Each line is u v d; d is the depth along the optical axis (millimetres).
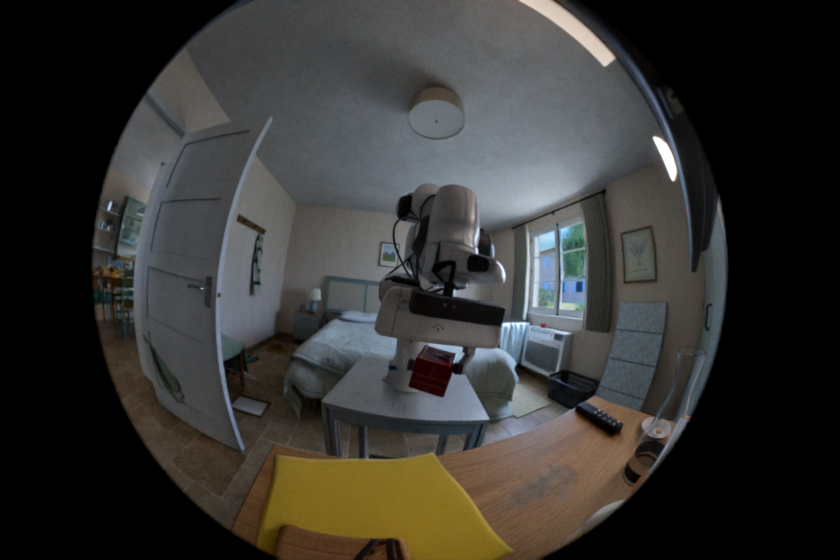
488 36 504
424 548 62
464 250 273
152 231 493
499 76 779
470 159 1788
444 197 315
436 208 321
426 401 507
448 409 463
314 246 3323
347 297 3298
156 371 413
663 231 739
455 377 695
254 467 476
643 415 154
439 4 346
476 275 264
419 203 562
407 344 272
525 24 334
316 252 3322
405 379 573
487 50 606
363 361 788
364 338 1959
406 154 1842
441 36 570
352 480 184
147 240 473
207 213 651
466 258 268
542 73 630
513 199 2450
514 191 2236
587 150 1114
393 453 950
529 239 2924
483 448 278
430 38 593
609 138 840
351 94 1063
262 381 1454
